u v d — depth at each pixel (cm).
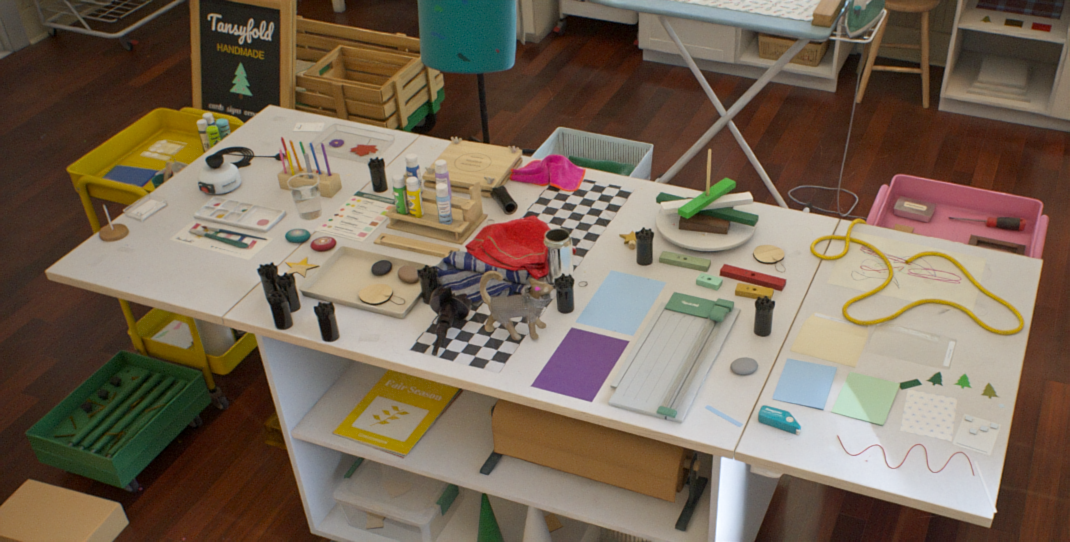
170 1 601.3
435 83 464.3
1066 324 393.3
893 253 274.0
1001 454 221.5
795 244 276.7
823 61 527.3
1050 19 486.6
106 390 339.3
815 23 369.7
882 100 520.1
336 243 275.8
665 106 514.3
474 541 300.3
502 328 250.6
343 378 295.8
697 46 529.9
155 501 327.2
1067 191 460.4
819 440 224.2
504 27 415.2
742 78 536.3
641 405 229.9
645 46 539.1
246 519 322.2
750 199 276.9
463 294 247.4
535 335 246.7
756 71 533.7
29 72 536.5
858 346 246.1
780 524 322.0
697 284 263.4
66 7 554.8
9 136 489.5
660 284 263.7
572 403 232.0
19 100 514.9
